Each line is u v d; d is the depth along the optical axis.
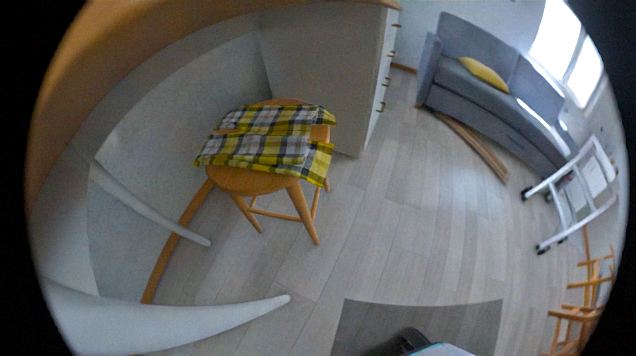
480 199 0.749
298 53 0.529
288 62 0.578
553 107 0.521
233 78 0.678
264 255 0.649
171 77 0.386
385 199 0.772
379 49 0.414
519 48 0.559
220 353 0.402
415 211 0.735
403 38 1.327
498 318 0.390
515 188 0.775
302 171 0.303
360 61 0.477
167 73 0.259
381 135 0.997
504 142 0.866
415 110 1.164
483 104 0.791
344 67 0.520
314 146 0.332
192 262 0.610
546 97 0.543
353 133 0.771
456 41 0.872
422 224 0.700
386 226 0.705
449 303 0.501
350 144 0.840
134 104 0.208
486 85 0.718
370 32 0.376
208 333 0.124
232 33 0.370
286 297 0.523
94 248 0.193
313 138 0.350
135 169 0.378
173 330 0.077
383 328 0.486
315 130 0.363
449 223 0.692
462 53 0.922
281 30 0.457
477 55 0.846
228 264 0.621
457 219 0.699
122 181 0.328
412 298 0.538
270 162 0.306
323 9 0.352
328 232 0.700
